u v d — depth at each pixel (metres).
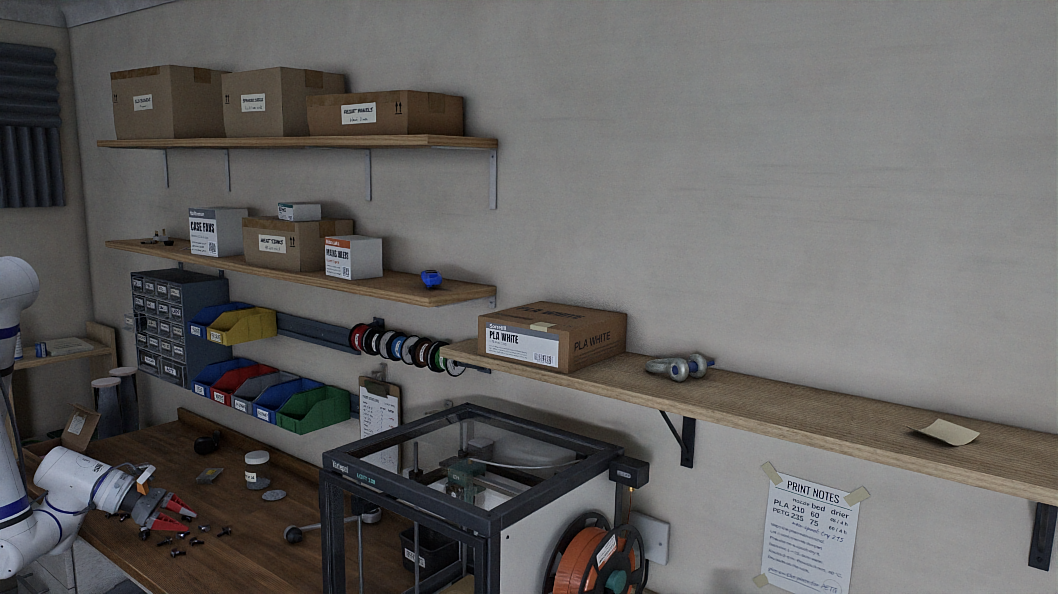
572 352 1.274
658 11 1.308
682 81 1.296
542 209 1.524
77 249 2.957
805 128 1.176
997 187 1.026
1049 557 1.036
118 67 2.619
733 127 1.250
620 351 1.416
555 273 1.524
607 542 1.124
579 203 1.465
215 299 2.307
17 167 2.740
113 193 2.774
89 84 2.783
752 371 1.284
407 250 1.797
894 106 1.093
